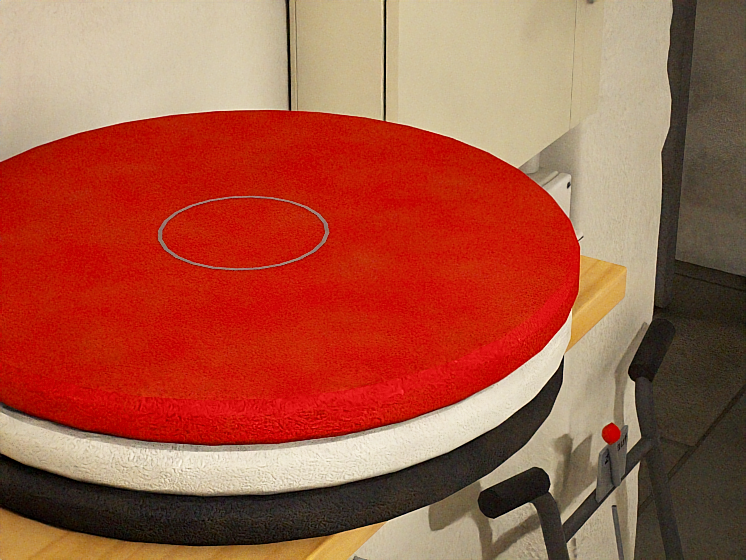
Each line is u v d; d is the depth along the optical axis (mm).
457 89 1255
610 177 1616
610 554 1868
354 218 908
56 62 1025
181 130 1009
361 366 777
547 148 1577
